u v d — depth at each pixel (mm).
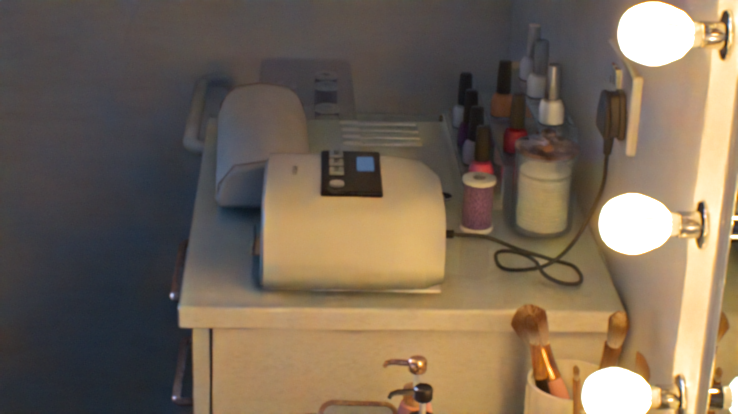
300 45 2510
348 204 1591
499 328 1595
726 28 1143
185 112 2545
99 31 2487
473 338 1611
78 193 2591
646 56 1140
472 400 1639
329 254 1578
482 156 1831
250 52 2511
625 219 1189
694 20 1366
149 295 2668
